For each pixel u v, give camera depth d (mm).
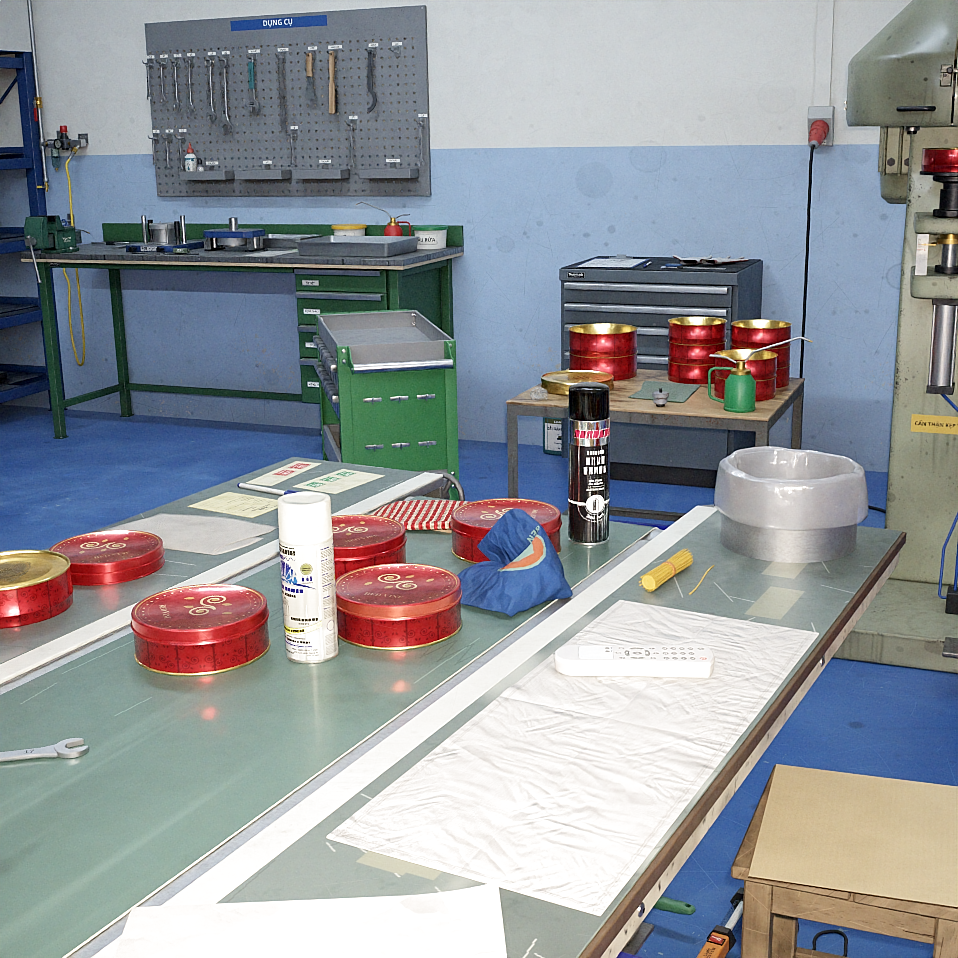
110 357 6705
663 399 3516
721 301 4910
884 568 1943
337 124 5868
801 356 5135
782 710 1491
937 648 3378
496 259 5759
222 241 5767
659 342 5042
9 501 5171
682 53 5232
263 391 6397
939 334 3443
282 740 1416
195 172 6107
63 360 6828
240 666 1610
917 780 2837
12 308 6585
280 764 1362
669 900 2317
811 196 5179
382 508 2255
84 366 6784
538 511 2037
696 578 1879
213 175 6074
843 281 5213
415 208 5847
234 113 6055
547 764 1338
